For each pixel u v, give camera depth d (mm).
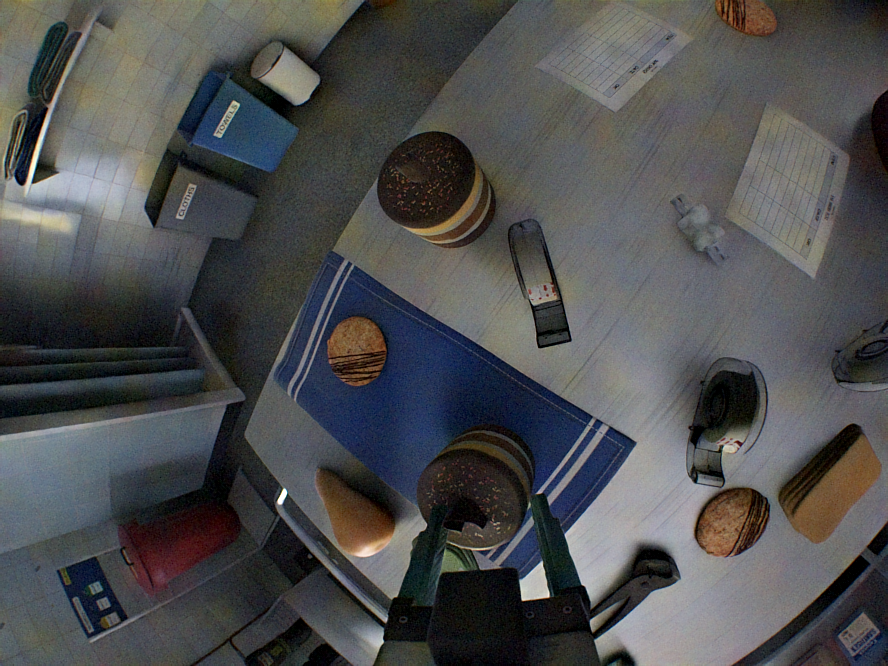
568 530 262
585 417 258
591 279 261
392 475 324
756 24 176
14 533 567
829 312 182
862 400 165
